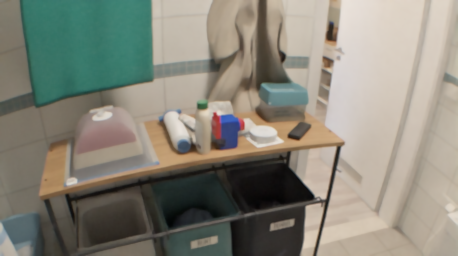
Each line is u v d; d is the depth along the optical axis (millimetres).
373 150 2390
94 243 1530
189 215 1514
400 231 2434
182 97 1305
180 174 1522
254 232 1487
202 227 1287
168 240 1365
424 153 2025
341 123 2658
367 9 1903
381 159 2335
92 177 999
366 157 2490
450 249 1737
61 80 943
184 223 1442
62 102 1114
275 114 1333
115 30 902
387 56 1929
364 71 2195
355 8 2004
